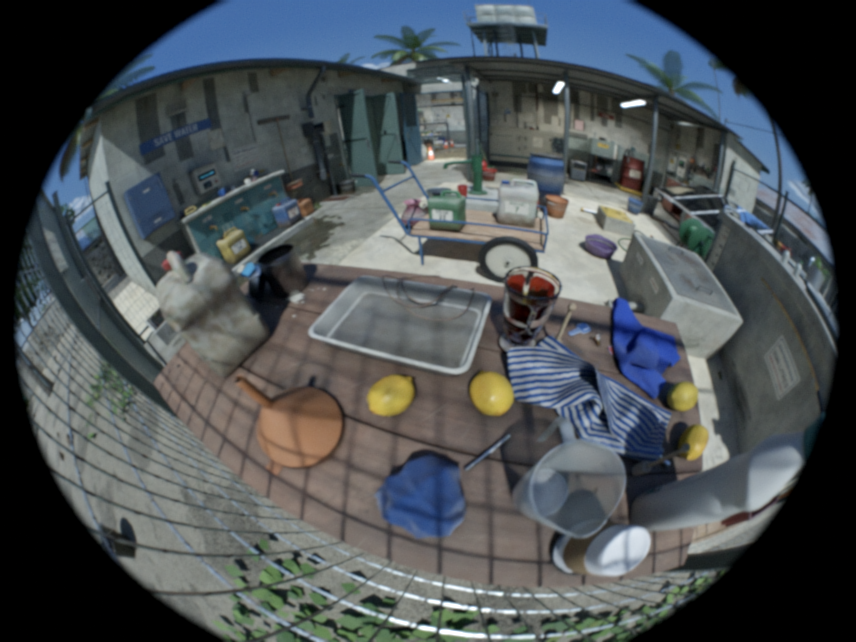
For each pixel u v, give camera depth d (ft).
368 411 1.132
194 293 0.969
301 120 8.763
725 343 3.306
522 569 0.519
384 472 0.909
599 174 15.553
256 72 4.760
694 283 3.391
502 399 0.973
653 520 0.422
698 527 0.690
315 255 7.802
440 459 0.880
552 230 8.075
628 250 5.385
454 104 28.624
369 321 1.558
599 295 5.406
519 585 0.457
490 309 1.577
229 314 1.205
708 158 6.037
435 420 1.081
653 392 0.974
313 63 5.683
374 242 8.011
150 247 4.957
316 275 2.036
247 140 6.853
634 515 0.543
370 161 12.837
